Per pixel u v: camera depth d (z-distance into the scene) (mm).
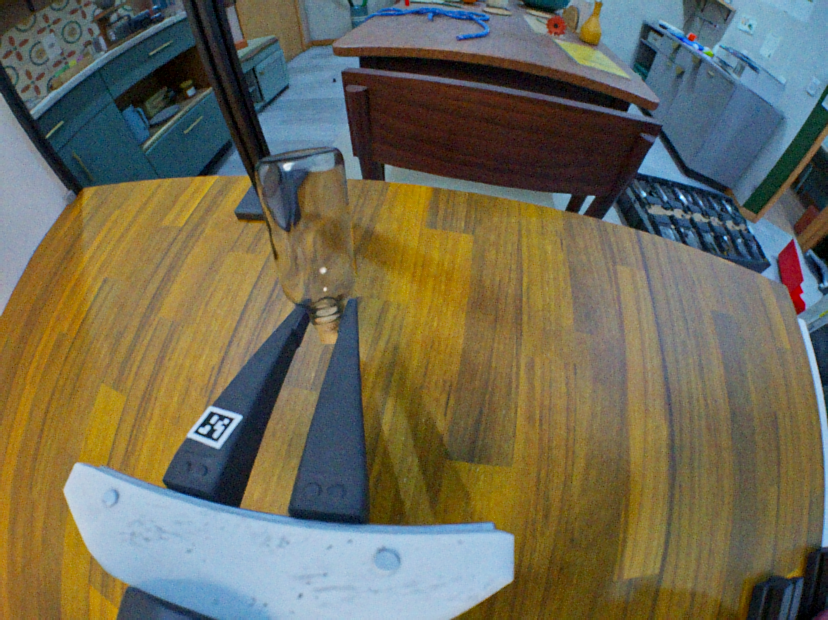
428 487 174
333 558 54
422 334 223
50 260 274
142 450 174
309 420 193
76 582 105
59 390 189
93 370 202
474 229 270
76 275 257
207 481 72
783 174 998
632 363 209
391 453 184
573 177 341
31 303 239
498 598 137
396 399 201
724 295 239
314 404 198
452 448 185
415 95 289
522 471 177
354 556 55
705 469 162
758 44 788
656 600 119
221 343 218
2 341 209
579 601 130
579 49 536
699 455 169
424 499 170
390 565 53
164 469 170
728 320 225
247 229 274
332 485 77
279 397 200
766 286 247
